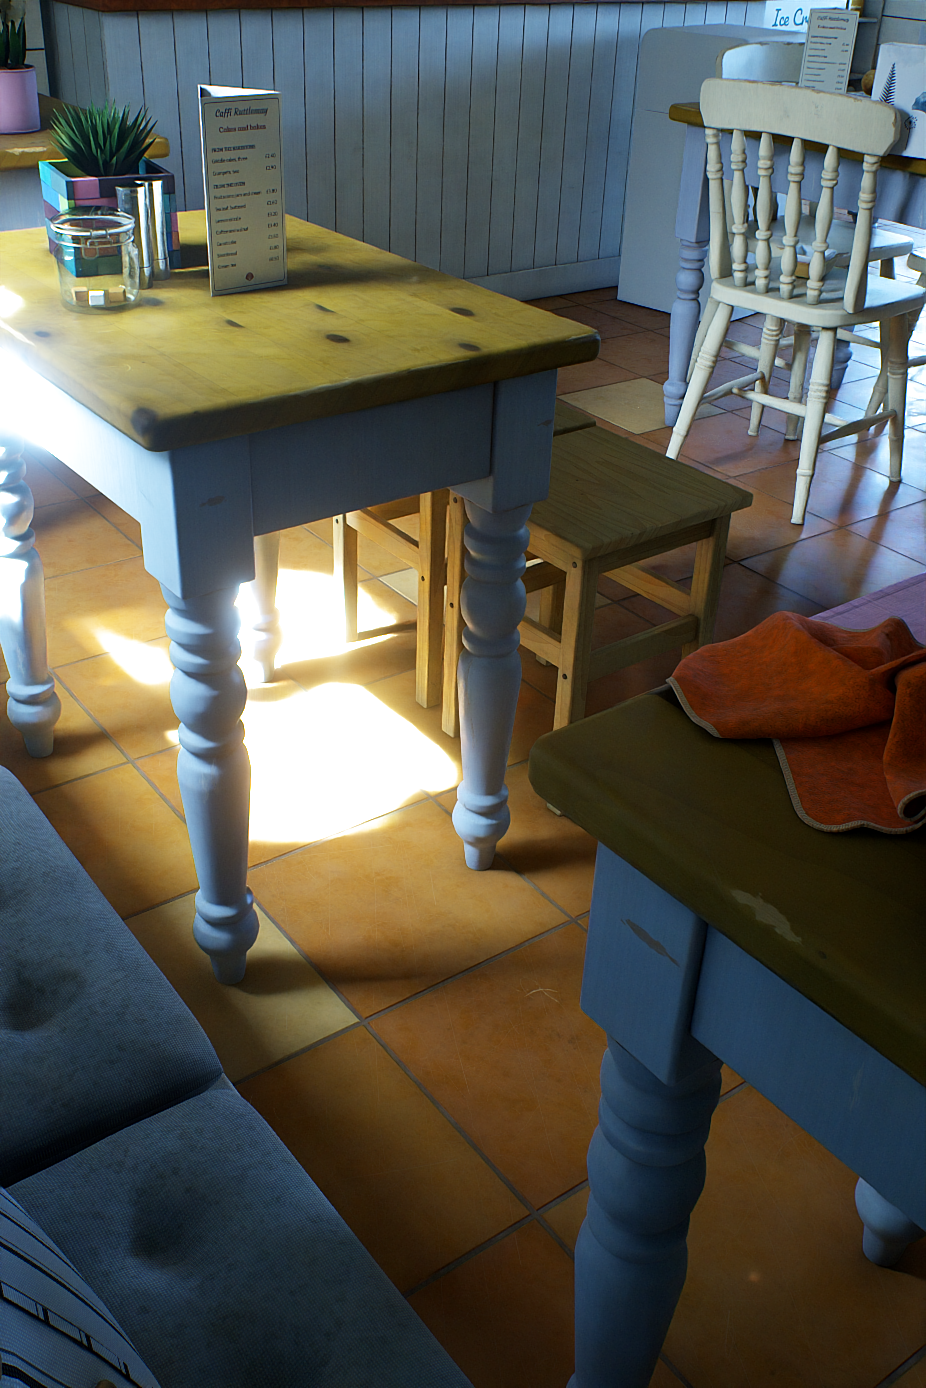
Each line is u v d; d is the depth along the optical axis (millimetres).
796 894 653
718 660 836
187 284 1567
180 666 1399
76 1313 531
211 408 1216
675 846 686
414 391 1343
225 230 1502
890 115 2480
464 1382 693
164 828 1918
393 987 1660
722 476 3147
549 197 4278
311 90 3640
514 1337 1266
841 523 2936
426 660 2169
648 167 4182
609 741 763
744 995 738
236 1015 1610
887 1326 1289
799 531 2891
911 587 945
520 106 4061
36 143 2322
